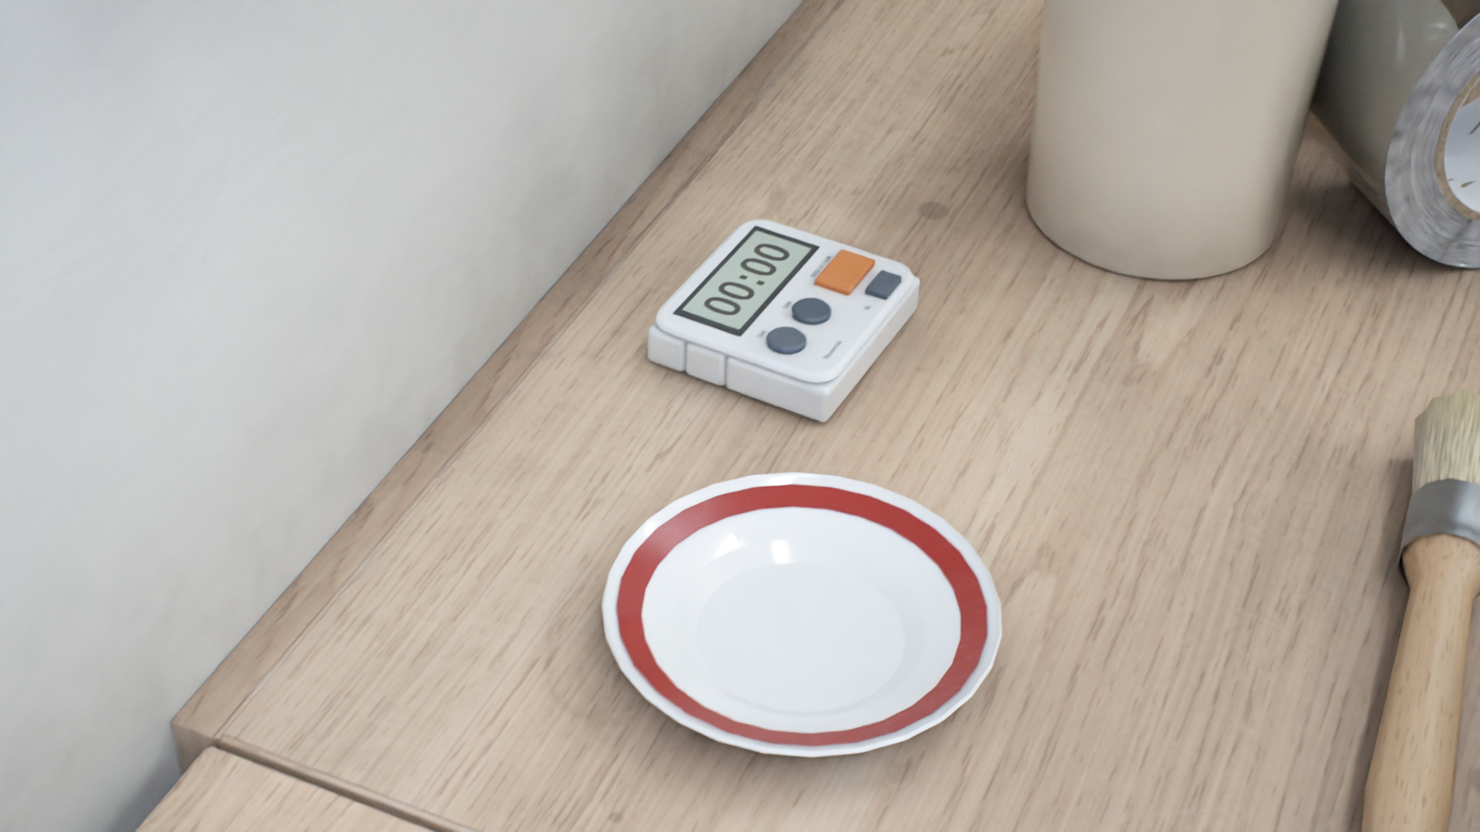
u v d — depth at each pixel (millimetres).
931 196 805
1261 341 743
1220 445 700
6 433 494
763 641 621
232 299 567
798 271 734
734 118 843
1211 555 660
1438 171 742
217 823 570
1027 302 756
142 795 596
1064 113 749
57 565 528
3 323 482
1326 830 579
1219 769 595
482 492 673
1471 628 639
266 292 582
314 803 576
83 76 484
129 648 569
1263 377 728
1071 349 737
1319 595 648
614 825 574
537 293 747
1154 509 675
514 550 653
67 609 537
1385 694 618
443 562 648
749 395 708
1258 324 750
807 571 644
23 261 482
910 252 777
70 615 539
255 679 610
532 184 718
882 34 895
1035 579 650
